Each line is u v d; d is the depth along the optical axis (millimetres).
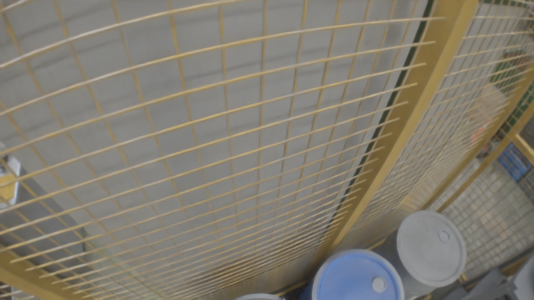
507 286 809
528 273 816
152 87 440
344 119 753
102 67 373
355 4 478
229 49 450
